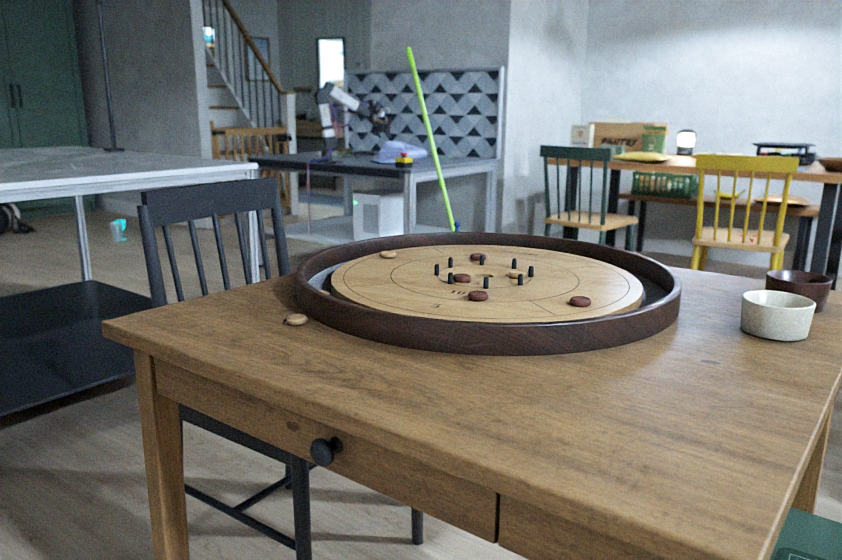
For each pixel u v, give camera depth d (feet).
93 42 20.596
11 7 19.054
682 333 3.287
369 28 25.857
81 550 5.473
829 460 6.941
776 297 3.407
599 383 2.694
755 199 14.135
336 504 6.109
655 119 15.982
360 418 2.391
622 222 11.884
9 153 8.837
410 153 13.705
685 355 3.001
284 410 2.821
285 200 21.156
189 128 18.576
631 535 1.828
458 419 2.379
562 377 2.750
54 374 7.036
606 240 15.369
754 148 14.839
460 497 2.323
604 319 3.034
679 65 15.431
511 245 4.976
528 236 4.917
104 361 7.391
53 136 20.477
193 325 3.349
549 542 2.146
